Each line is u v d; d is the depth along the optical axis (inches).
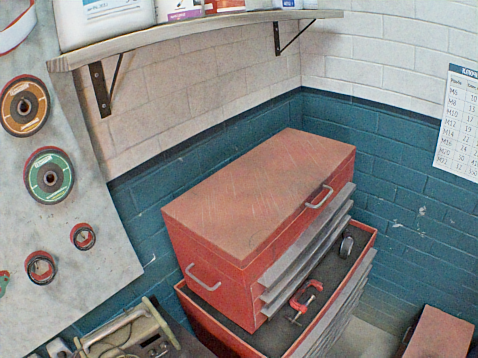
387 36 34.06
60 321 25.95
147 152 31.10
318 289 36.63
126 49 16.12
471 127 30.43
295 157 37.01
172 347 32.61
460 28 25.16
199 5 21.84
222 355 42.30
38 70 18.13
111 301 32.86
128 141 28.81
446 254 41.71
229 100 37.86
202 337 44.62
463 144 32.49
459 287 41.44
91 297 28.83
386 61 36.28
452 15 25.04
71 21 14.75
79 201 25.07
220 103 36.85
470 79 27.53
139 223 33.16
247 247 25.04
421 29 29.69
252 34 36.73
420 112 36.11
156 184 33.38
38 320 23.57
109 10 16.13
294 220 29.34
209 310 36.01
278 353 29.73
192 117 34.33
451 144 34.07
